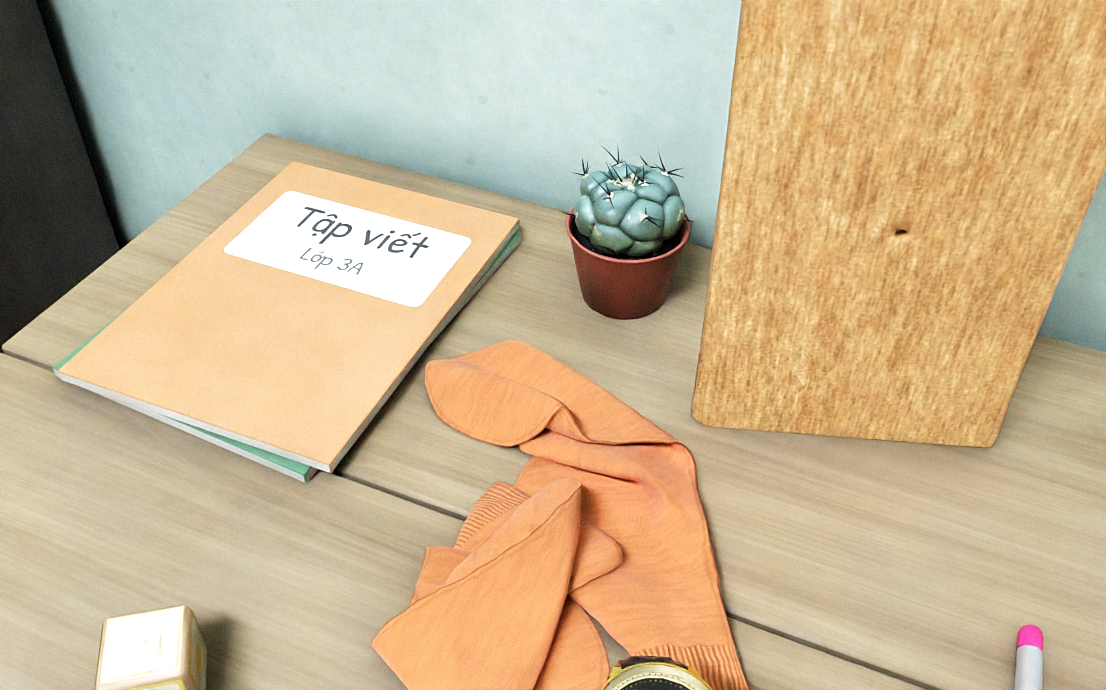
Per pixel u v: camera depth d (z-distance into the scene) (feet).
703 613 1.506
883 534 1.651
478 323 2.008
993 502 1.700
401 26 2.205
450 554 1.532
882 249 1.538
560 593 1.487
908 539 1.644
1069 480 1.736
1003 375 1.674
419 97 2.302
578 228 1.949
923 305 1.597
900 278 1.569
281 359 1.862
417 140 2.380
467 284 2.021
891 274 1.566
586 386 1.819
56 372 1.879
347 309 1.964
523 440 1.756
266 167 2.394
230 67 2.474
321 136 2.493
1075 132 1.386
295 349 1.882
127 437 1.789
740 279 1.599
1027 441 1.799
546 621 1.474
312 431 1.736
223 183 2.346
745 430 1.811
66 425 1.808
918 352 1.659
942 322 1.616
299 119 2.488
